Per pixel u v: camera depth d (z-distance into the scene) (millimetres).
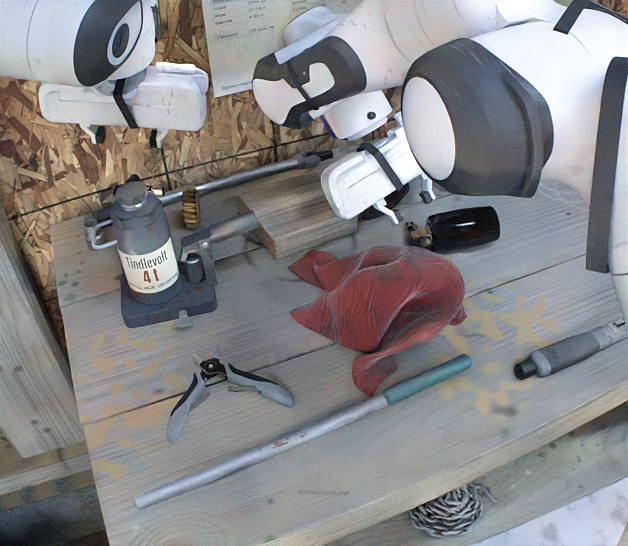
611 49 342
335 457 645
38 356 1109
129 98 660
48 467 1289
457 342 761
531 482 1176
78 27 447
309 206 926
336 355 755
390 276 729
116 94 634
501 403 686
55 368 1145
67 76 476
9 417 1175
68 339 790
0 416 1163
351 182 839
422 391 707
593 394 685
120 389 724
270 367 744
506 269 861
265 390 701
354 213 846
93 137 727
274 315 811
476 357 741
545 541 631
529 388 700
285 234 876
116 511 599
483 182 350
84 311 830
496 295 822
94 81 497
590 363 721
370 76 532
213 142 1050
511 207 975
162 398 714
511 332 769
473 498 1119
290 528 583
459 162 348
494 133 326
